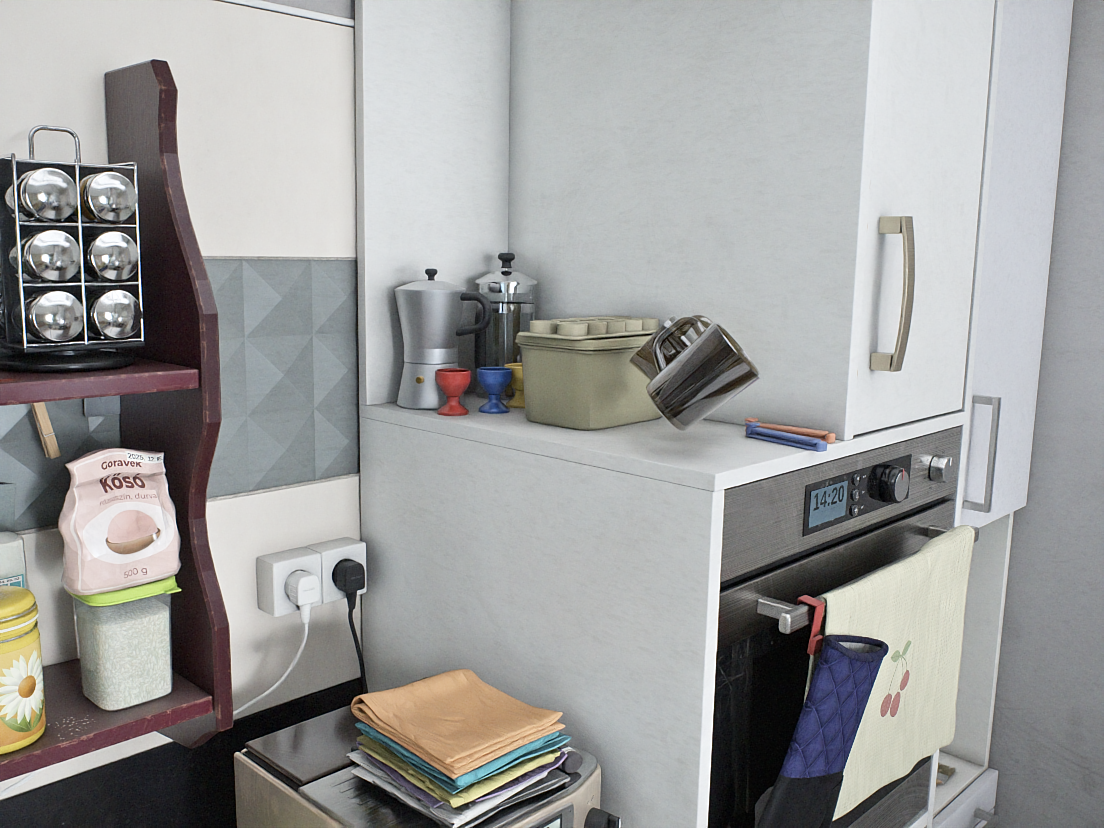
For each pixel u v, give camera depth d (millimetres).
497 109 1478
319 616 1394
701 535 1005
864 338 1183
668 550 1036
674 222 1309
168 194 1018
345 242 1346
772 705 1507
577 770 1076
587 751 1150
